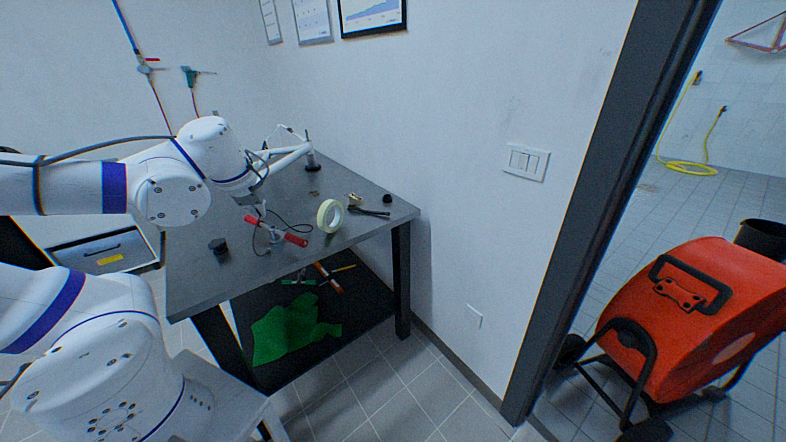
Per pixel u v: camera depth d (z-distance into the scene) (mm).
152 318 583
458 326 1206
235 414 613
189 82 2037
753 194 2851
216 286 717
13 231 1694
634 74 481
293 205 1114
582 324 1519
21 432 1132
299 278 1505
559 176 650
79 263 1722
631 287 976
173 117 2082
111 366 429
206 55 2063
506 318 948
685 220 2439
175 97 2046
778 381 1242
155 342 507
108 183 407
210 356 1401
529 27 600
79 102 1773
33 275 501
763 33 3005
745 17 3061
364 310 1343
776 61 2996
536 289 808
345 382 1272
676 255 943
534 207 728
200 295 691
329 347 1174
